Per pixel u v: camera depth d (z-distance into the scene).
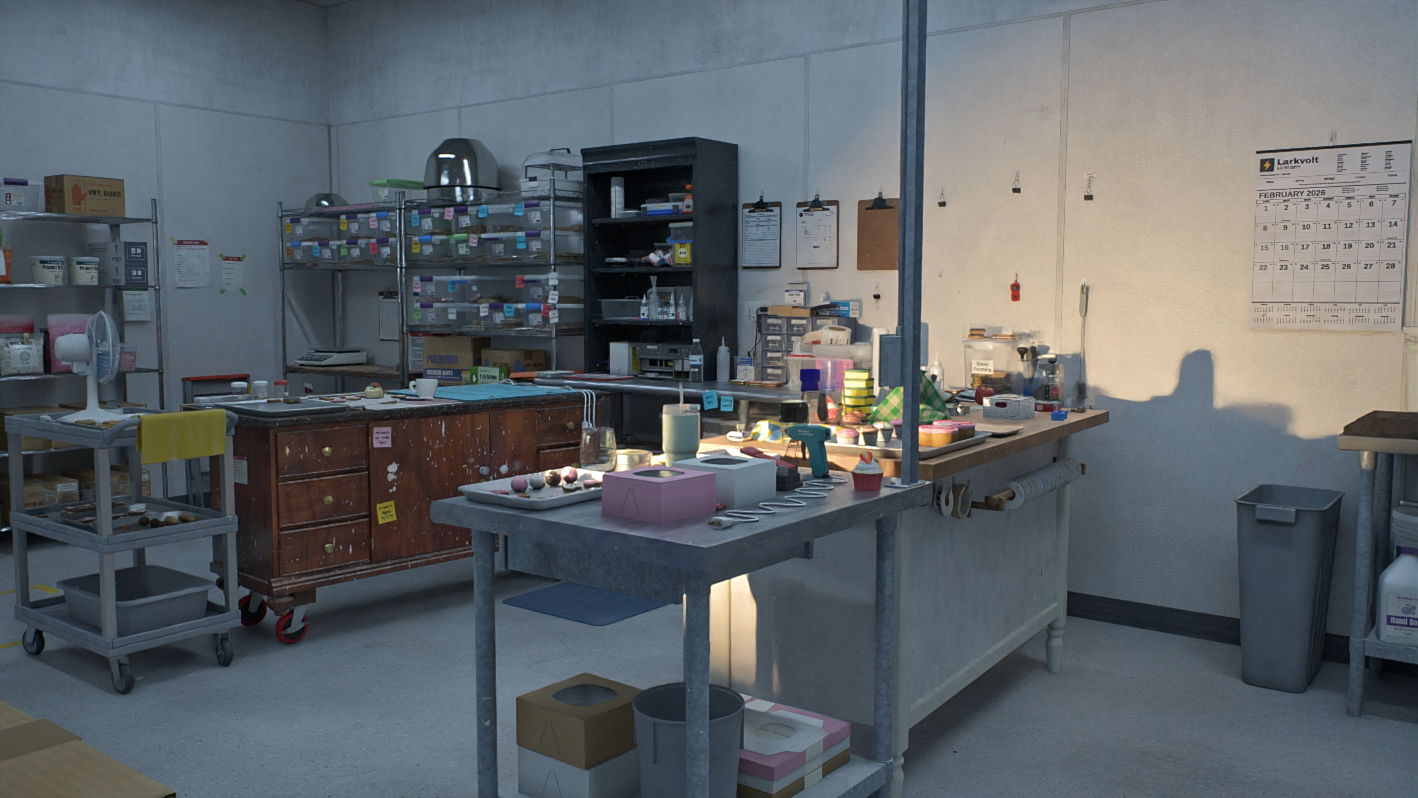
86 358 4.082
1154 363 4.366
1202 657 4.101
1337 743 3.313
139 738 3.334
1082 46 4.451
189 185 6.753
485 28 6.514
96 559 5.591
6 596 4.902
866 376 3.482
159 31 6.561
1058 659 3.918
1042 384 4.393
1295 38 3.996
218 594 4.941
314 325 7.477
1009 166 4.666
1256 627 3.769
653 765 2.132
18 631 4.392
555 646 4.216
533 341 6.448
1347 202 3.920
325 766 3.138
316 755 3.213
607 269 5.631
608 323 5.651
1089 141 4.460
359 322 7.432
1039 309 4.629
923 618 2.958
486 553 2.269
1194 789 3.002
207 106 6.815
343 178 7.432
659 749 2.118
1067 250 4.542
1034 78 4.577
